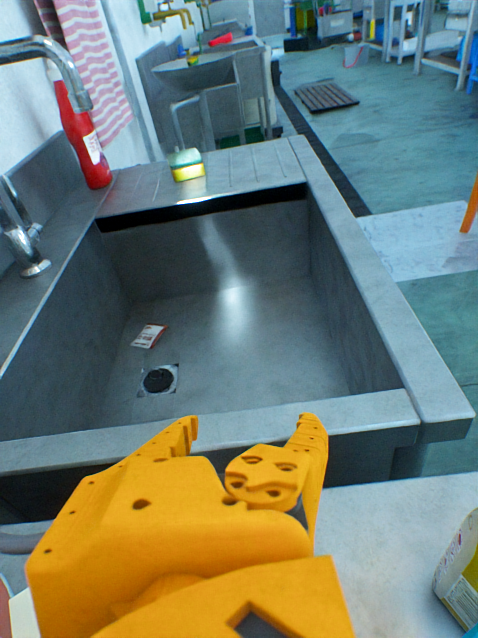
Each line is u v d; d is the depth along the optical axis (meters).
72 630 0.088
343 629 0.063
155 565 0.083
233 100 1.731
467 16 3.648
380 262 0.441
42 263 0.558
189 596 0.074
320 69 6.274
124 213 0.687
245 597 0.072
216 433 0.303
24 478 0.311
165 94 1.990
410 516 0.235
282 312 0.717
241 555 0.083
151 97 1.712
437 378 0.308
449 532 0.225
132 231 0.711
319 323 0.678
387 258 1.930
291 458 0.107
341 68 6.037
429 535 0.225
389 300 0.388
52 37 0.822
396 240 2.042
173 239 0.725
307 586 0.072
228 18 6.744
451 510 0.233
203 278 0.785
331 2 8.485
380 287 0.406
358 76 5.369
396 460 0.355
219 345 0.677
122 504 0.089
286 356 0.630
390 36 5.524
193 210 0.689
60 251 0.605
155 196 0.719
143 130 1.391
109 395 0.630
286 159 0.755
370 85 4.837
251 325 0.704
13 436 0.407
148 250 0.738
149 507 0.088
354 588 0.212
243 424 0.305
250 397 0.579
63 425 0.502
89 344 0.606
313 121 4.024
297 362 0.616
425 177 2.563
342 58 6.740
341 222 0.527
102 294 0.682
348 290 0.465
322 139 3.524
